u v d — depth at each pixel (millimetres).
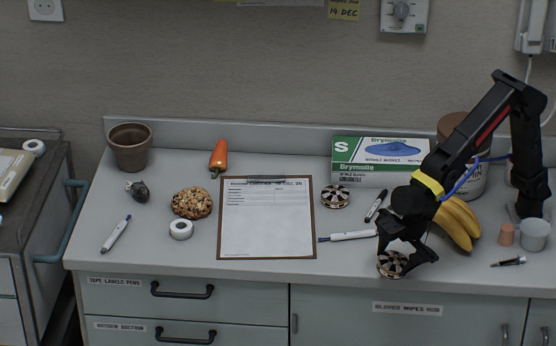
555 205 2604
